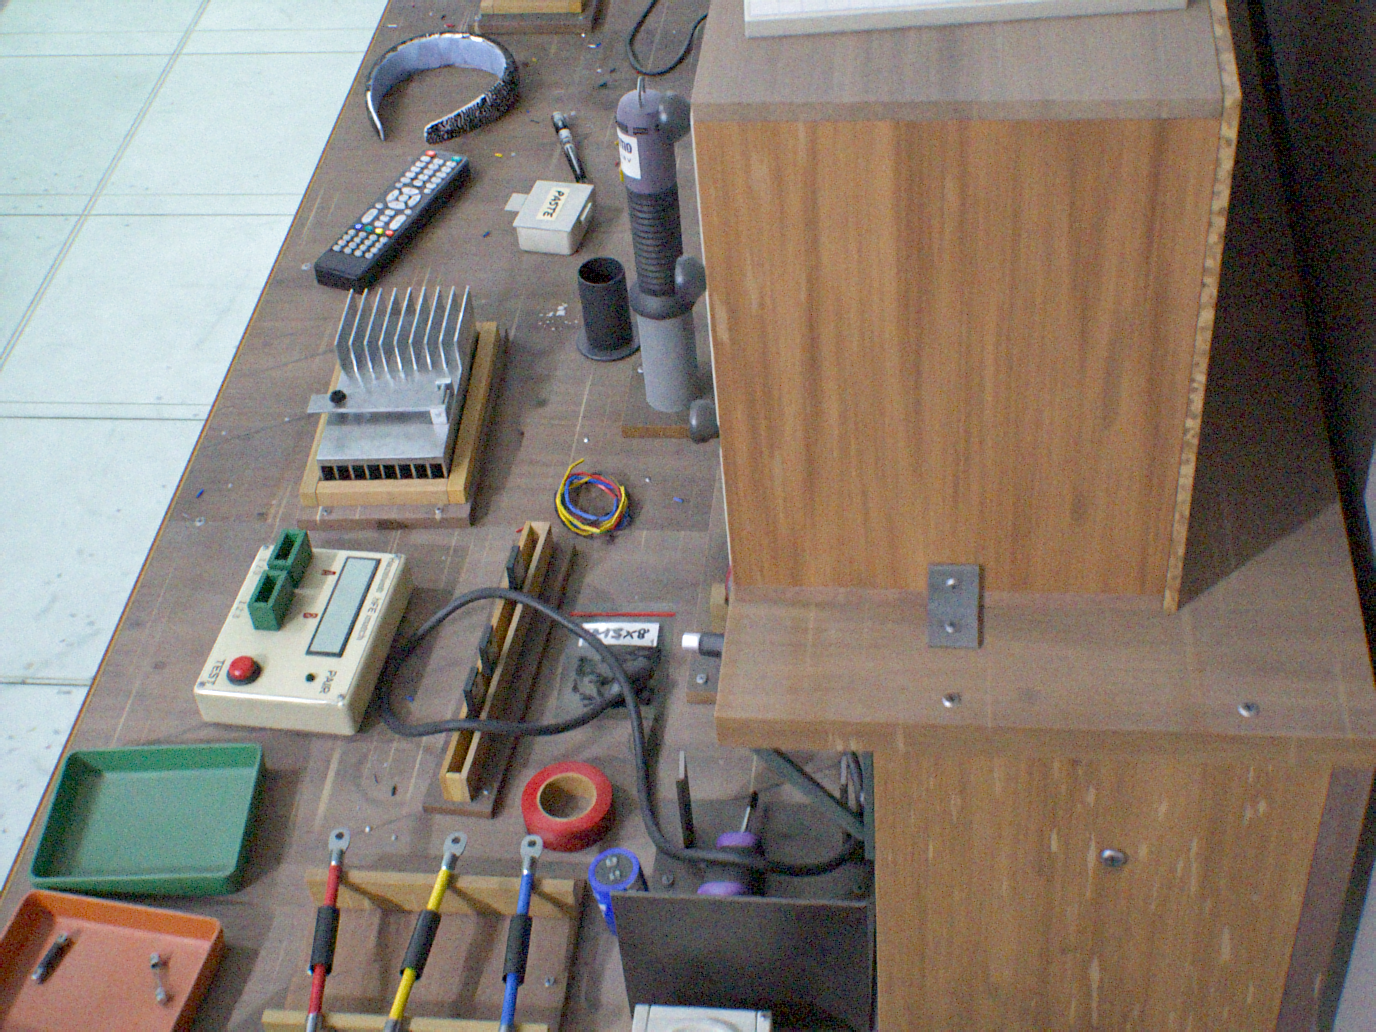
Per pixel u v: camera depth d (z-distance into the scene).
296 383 1.582
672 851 1.181
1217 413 0.901
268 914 1.204
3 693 2.450
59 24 3.700
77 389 2.885
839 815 0.841
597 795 1.227
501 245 1.699
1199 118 0.659
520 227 1.672
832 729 0.790
